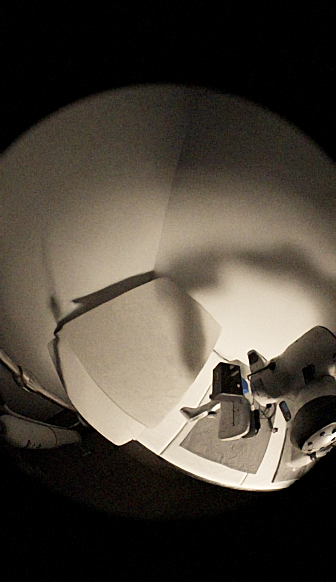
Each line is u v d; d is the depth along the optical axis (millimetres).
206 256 527
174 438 284
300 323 342
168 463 202
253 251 398
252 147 178
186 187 440
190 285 628
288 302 364
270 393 138
